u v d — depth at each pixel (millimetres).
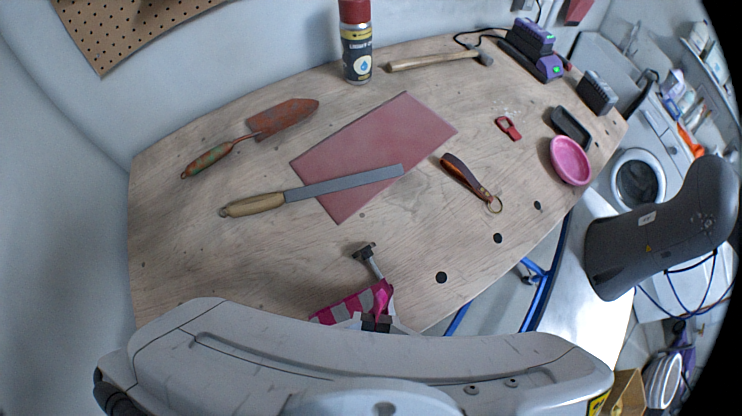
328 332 100
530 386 51
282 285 337
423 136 438
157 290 338
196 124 521
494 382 59
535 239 325
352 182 391
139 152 508
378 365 75
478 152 415
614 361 234
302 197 388
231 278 346
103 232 365
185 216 405
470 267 322
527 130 432
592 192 466
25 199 169
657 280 524
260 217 392
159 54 361
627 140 734
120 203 458
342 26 405
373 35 561
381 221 371
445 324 1018
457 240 344
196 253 369
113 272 351
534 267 898
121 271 378
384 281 304
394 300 314
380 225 368
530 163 393
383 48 595
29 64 161
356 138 446
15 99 144
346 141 445
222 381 53
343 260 348
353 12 369
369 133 450
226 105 539
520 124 441
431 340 95
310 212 389
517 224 342
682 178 366
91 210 346
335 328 106
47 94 236
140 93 398
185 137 505
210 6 327
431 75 527
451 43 600
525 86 501
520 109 462
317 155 436
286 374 68
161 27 307
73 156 319
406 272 331
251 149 462
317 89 528
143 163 485
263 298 329
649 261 200
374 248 352
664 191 503
